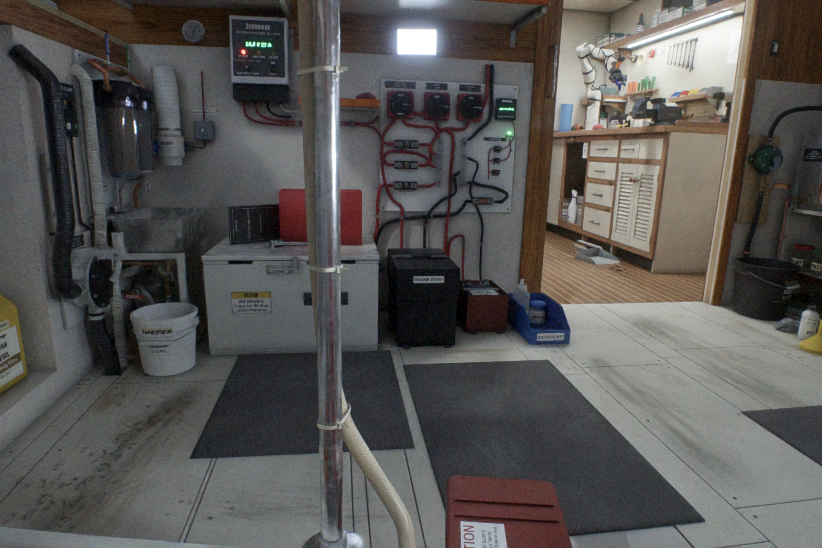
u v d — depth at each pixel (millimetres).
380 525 988
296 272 1726
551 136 2253
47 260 1384
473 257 2314
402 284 1836
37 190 1337
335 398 685
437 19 2056
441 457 1213
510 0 1783
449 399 1501
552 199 4703
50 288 1398
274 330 1778
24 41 1269
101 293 1520
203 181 2073
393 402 1473
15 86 1249
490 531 718
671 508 1047
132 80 1949
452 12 1944
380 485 727
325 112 610
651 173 3181
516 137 2216
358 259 1759
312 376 1627
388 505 720
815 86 2363
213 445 1231
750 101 2320
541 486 821
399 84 2083
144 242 1684
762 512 1041
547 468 1180
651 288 2844
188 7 1918
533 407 1466
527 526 731
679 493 1095
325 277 649
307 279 1754
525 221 2297
